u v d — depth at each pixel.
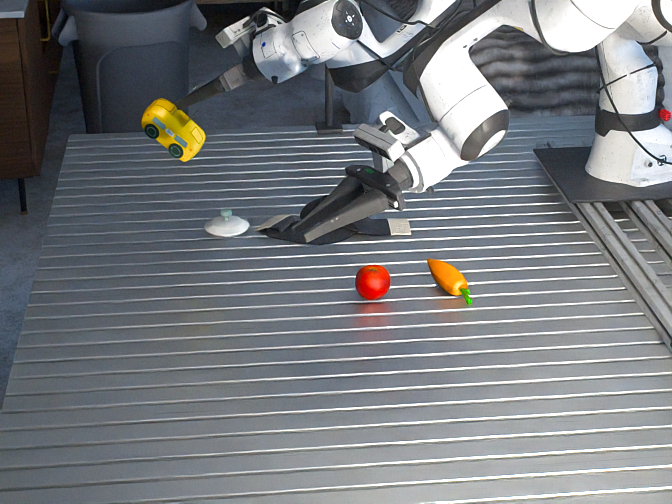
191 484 1.701
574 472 1.728
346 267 2.309
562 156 2.694
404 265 2.317
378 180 1.882
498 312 2.150
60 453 1.768
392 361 1.999
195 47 6.259
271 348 2.041
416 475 1.720
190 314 2.143
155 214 2.530
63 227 2.473
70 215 2.531
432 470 1.730
